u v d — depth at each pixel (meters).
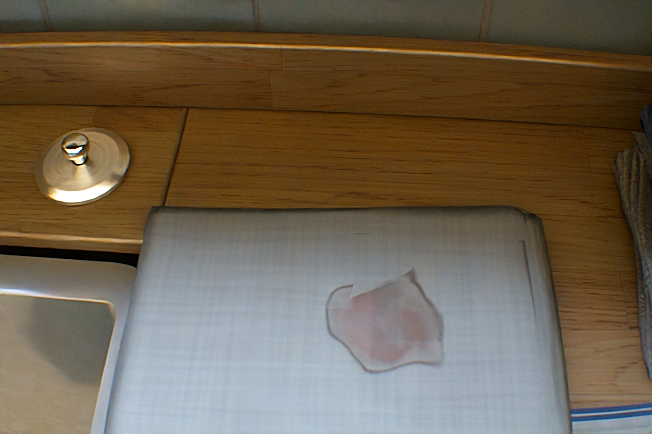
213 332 0.396
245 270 0.420
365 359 0.385
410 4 0.482
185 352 0.389
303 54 0.491
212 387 0.376
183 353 0.388
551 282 0.427
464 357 0.384
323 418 0.365
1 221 0.474
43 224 0.472
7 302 0.467
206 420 0.365
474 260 0.423
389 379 0.378
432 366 0.382
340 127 0.524
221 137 0.519
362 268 0.419
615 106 0.507
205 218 0.445
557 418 0.370
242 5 0.490
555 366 0.390
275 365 0.384
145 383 0.377
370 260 0.422
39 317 0.479
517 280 0.415
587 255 0.458
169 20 0.502
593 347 0.419
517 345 0.388
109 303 0.455
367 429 0.362
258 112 0.533
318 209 0.450
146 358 0.386
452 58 0.485
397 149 0.512
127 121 0.529
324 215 0.444
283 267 0.421
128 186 0.492
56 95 0.531
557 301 0.438
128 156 0.502
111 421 0.362
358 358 0.386
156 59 0.500
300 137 0.518
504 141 0.517
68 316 0.474
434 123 0.527
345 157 0.507
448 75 0.497
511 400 0.369
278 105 0.529
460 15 0.486
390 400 0.371
